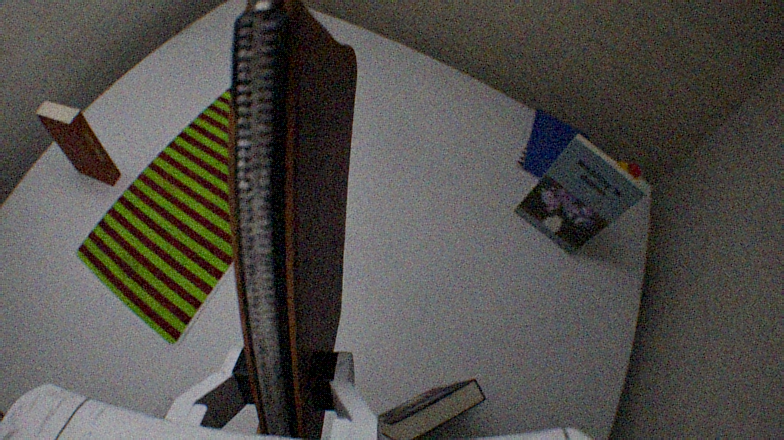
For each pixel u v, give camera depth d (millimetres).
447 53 1126
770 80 587
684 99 818
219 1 1046
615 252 761
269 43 67
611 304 696
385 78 877
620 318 684
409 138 797
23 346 425
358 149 759
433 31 1081
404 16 1081
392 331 599
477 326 628
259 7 64
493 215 743
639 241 792
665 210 962
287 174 82
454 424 542
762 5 482
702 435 443
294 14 70
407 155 774
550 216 697
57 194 576
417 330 607
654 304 816
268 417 109
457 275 667
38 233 529
